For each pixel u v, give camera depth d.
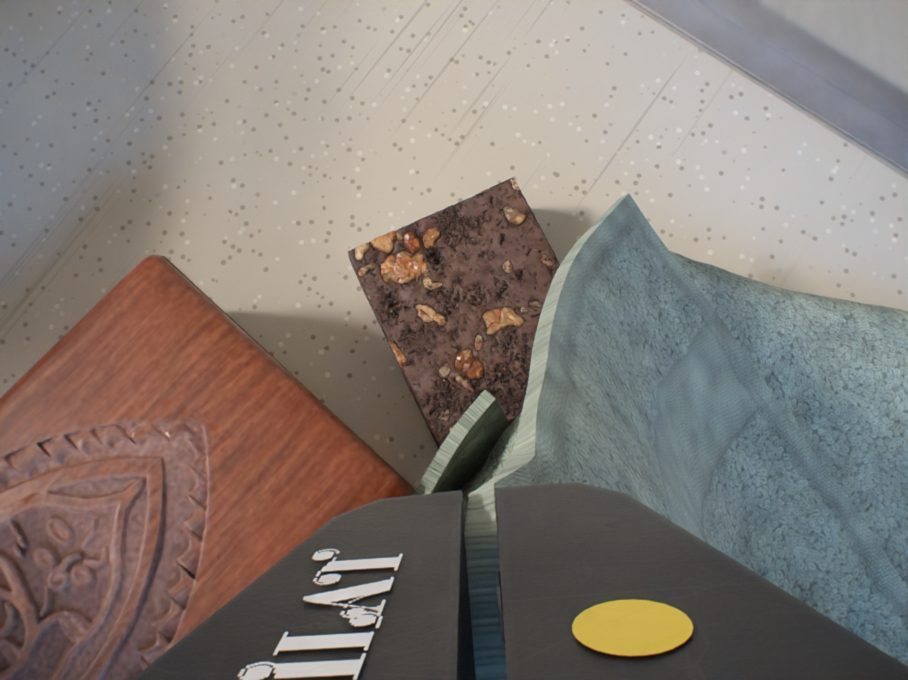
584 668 0.083
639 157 0.339
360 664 0.086
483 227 0.306
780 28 0.331
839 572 0.278
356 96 0.348
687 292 0.275
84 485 0.257
